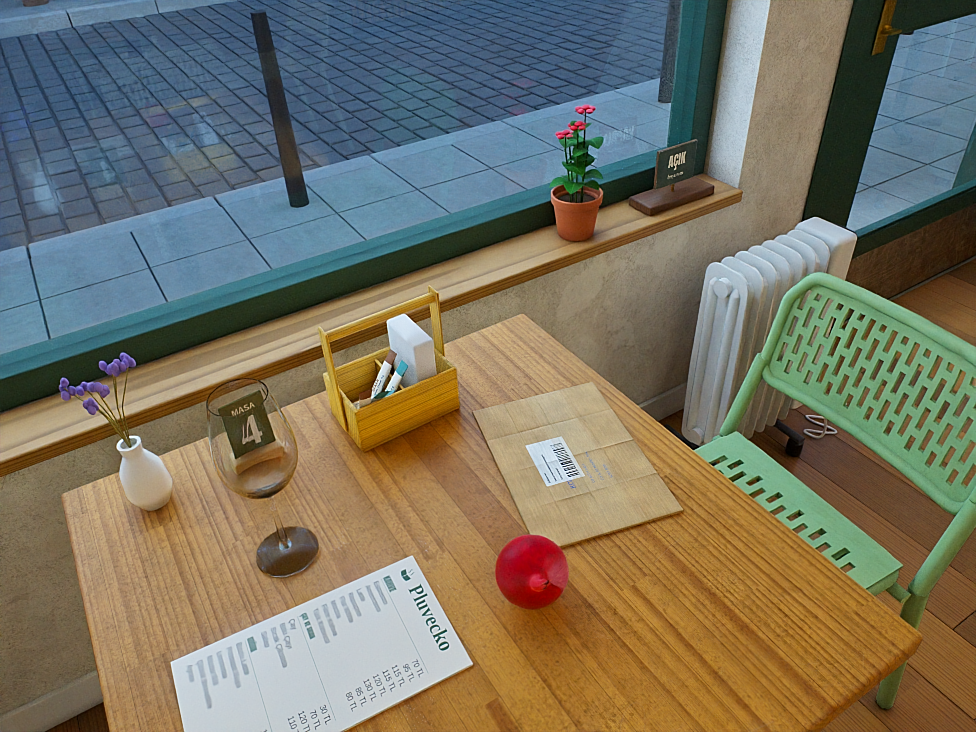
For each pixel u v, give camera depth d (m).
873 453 1.942
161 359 1.309
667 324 1.887
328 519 0.867
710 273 1.614
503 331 1.156
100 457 1.225
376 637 0.738
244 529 0.861
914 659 1.485
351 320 1.381
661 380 2.002
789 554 0.799
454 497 0.886
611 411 0.990
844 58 1.715
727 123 1.719
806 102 1.736
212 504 0.895
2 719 1.378
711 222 1.773
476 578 0.792
